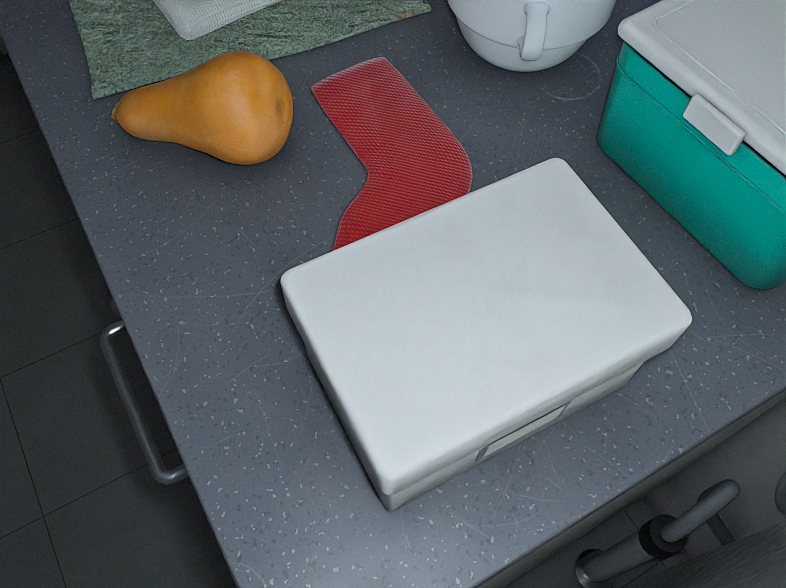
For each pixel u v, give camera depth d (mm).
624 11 537
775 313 405
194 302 402
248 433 363
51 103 477
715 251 416
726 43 376
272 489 349
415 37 517
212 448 359
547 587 1165
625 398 377
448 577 330
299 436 363
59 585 1152
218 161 455
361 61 504
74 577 1158
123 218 430
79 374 1340
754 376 385
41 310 1407
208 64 411
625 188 450
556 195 340
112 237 423
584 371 293
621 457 361
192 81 411
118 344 1373
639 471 357
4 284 1436
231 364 383
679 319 307
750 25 384
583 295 312
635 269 319
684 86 369
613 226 331
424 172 448
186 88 413
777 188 352
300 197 441
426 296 310
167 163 453
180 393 374
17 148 1618
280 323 396
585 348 299
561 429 368
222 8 499
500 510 346
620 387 377
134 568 1167
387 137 461
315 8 528
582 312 308
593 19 445
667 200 429
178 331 392
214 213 434
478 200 338
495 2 432
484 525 342
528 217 333
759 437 890
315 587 327
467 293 311
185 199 439
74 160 453
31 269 1455
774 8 392
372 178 445
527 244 325
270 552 334
